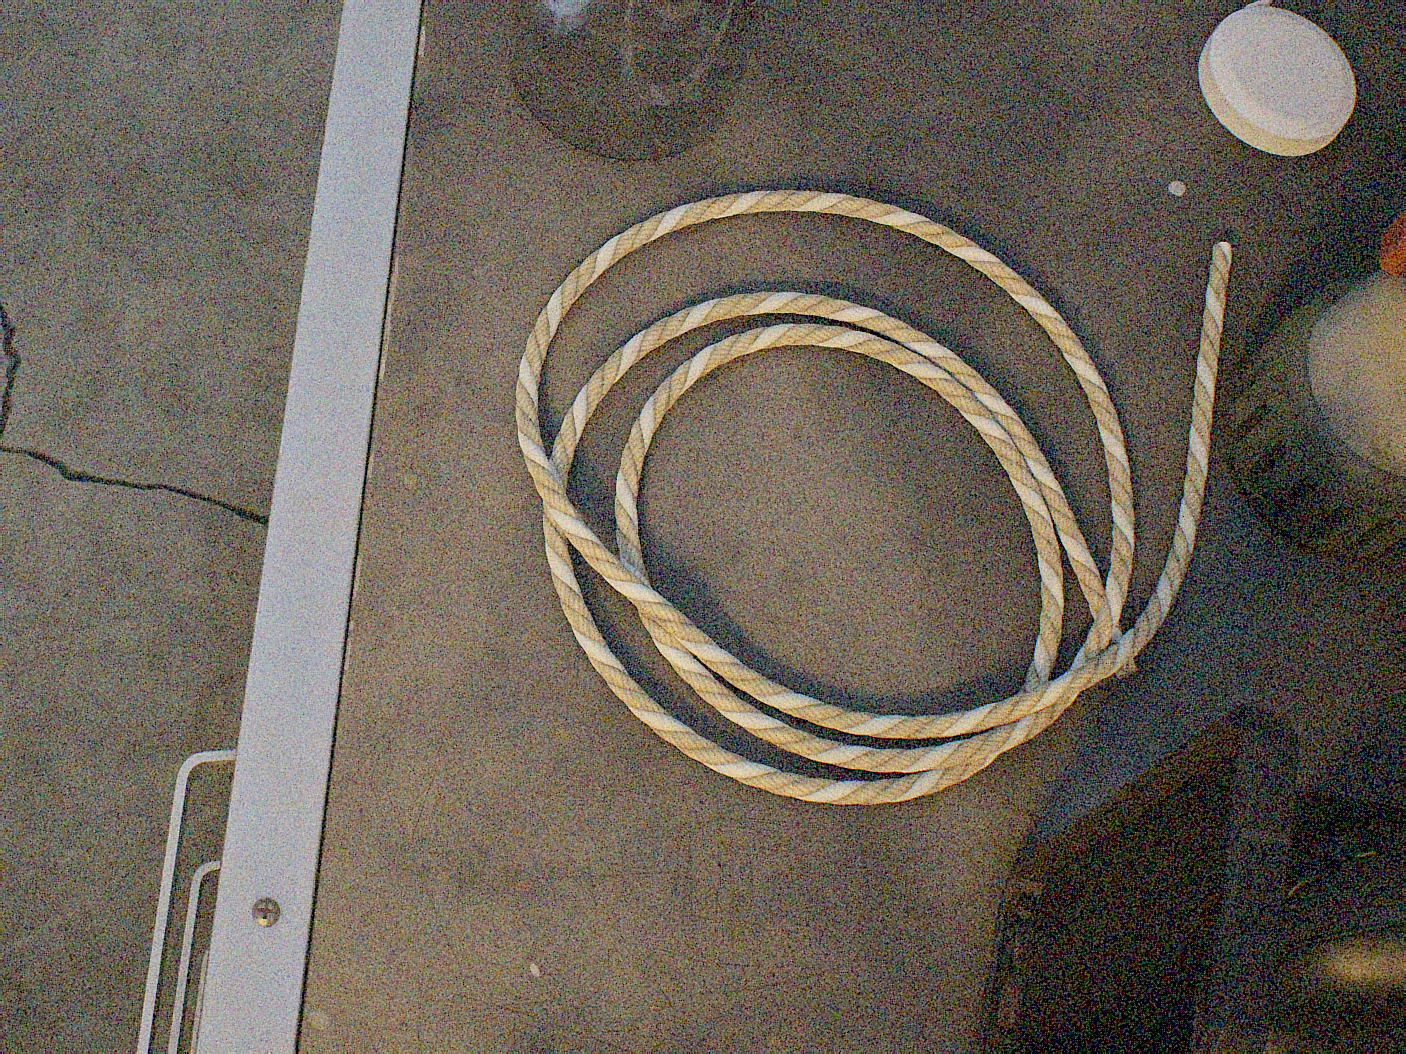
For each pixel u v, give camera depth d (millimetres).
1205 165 627
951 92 633
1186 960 405
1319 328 543
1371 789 535
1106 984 444
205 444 1545
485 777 523
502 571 550
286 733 525
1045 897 507
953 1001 503
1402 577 565
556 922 507
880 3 648
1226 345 597
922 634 549
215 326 1592
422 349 579
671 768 527
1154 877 435
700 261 599
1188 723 541
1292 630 555
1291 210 622
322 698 530
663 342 581
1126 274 606
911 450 574
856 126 625
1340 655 553
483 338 582
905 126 626
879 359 585
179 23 1722
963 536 563
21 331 1579
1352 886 476
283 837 512
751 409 577
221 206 1642
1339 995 469
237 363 1578
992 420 574
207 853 1401
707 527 560
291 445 563
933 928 511
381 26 630
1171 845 431
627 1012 497
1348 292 544
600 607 547
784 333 583
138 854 1397
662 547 556
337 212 598
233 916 502
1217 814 410
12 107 1673
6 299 1591
